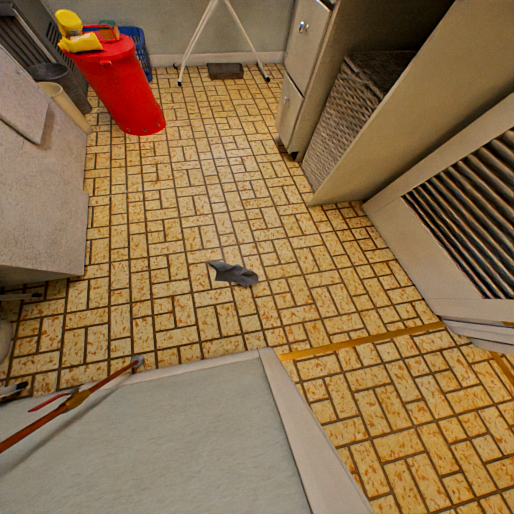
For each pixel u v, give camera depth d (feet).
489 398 2.478
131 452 1.087
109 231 3.235
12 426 1.633
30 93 2.772
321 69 2.393
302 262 3.153
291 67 2.844
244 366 2.106
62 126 3.390
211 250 3.172
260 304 2.845
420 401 2.433
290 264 3.130
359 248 3.308
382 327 2.784
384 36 2.165
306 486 0.712
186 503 0.757
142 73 3.401
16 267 2.018
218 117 4.628
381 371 2.552
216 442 1.054
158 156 4.005
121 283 2.884
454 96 1.717
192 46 4.627
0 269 1.985
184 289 2.888
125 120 3.888
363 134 1.993
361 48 2.243
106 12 4.325
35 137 2.661
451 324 2.741
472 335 2.546
